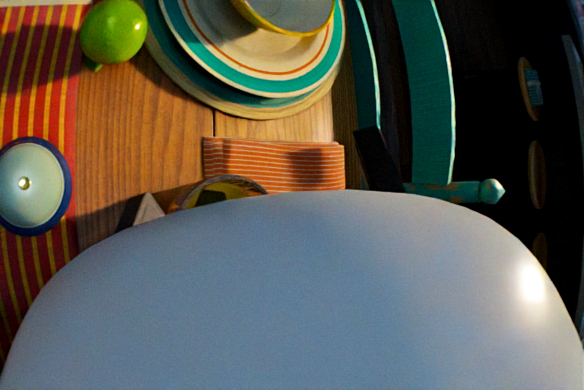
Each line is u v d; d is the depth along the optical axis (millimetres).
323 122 456
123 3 242
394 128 1754
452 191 458
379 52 1716
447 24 2229
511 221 1883
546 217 1690
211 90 360
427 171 495
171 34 333
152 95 329
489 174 1998
